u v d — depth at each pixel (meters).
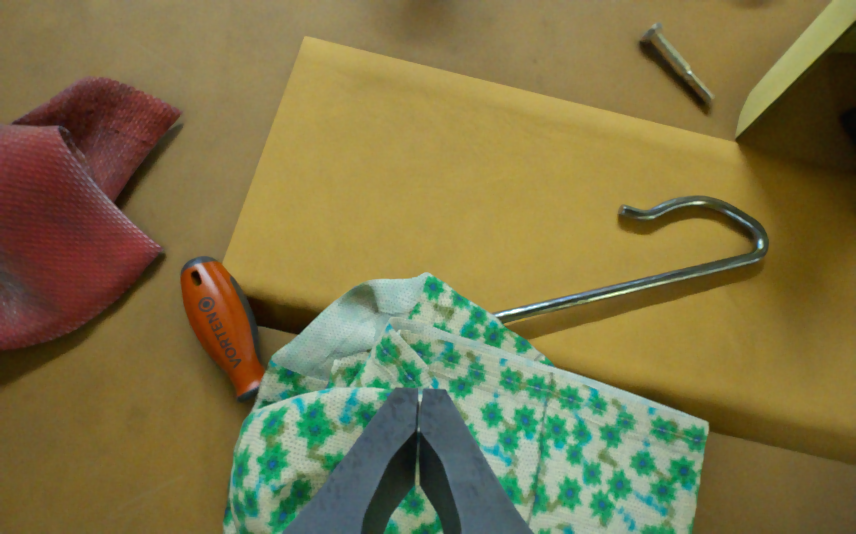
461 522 0.096
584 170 0.238
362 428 0.154
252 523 0.148
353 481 0.106
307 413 0.154
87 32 0.236
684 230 0.234
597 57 0.258
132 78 0.231
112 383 0.195
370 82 0.241
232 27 0.243
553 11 0.263
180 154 0.223
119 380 0.195
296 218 0.219
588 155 0.241
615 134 0.245
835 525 0.204
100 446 0.188
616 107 0.250
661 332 0.219
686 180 0.242
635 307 0.222
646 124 0.248
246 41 0.242
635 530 0.187
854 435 0.214
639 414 0.206
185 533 0.183
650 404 0.209
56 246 0.184
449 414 0.130
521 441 0.192
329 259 0.215
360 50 0.246
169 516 0.184
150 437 0.190
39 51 0.231
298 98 0.235
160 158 0.222
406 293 0.191
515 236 0.226
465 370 0.195
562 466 0.191
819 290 0.232
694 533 0.198
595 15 0.265
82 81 0.204
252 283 0.210
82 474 0.185
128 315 0.202
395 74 0.244
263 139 0.229
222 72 0.236
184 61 0.236
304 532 0.093
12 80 0.226
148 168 0.220
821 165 0.251
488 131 0.239
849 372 0.222
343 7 0.252
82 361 0.196
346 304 0.197
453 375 0.193
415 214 0.224
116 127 0.215
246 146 0.227
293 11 0.249
